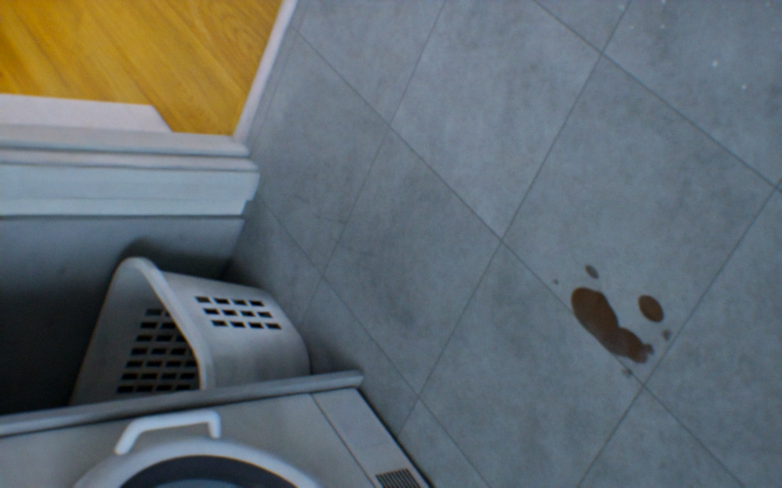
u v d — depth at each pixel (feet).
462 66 5.770
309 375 6.809
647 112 4.899
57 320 6.973
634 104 4.951
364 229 6.406
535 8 5.383
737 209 4.574
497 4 5.573
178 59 7.945
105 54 8.778
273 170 7.088
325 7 6.640
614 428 5.070
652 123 4.880
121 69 8.588
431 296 5.984
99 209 6.693
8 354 6.925
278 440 5.756
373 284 6.353
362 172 6.409
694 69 4.716
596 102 5.111
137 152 6.751
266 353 6.547
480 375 5.713
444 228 5.896
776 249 4.447
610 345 5.076
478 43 5.679
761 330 4.504
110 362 7.192
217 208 7.233
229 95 7.456
